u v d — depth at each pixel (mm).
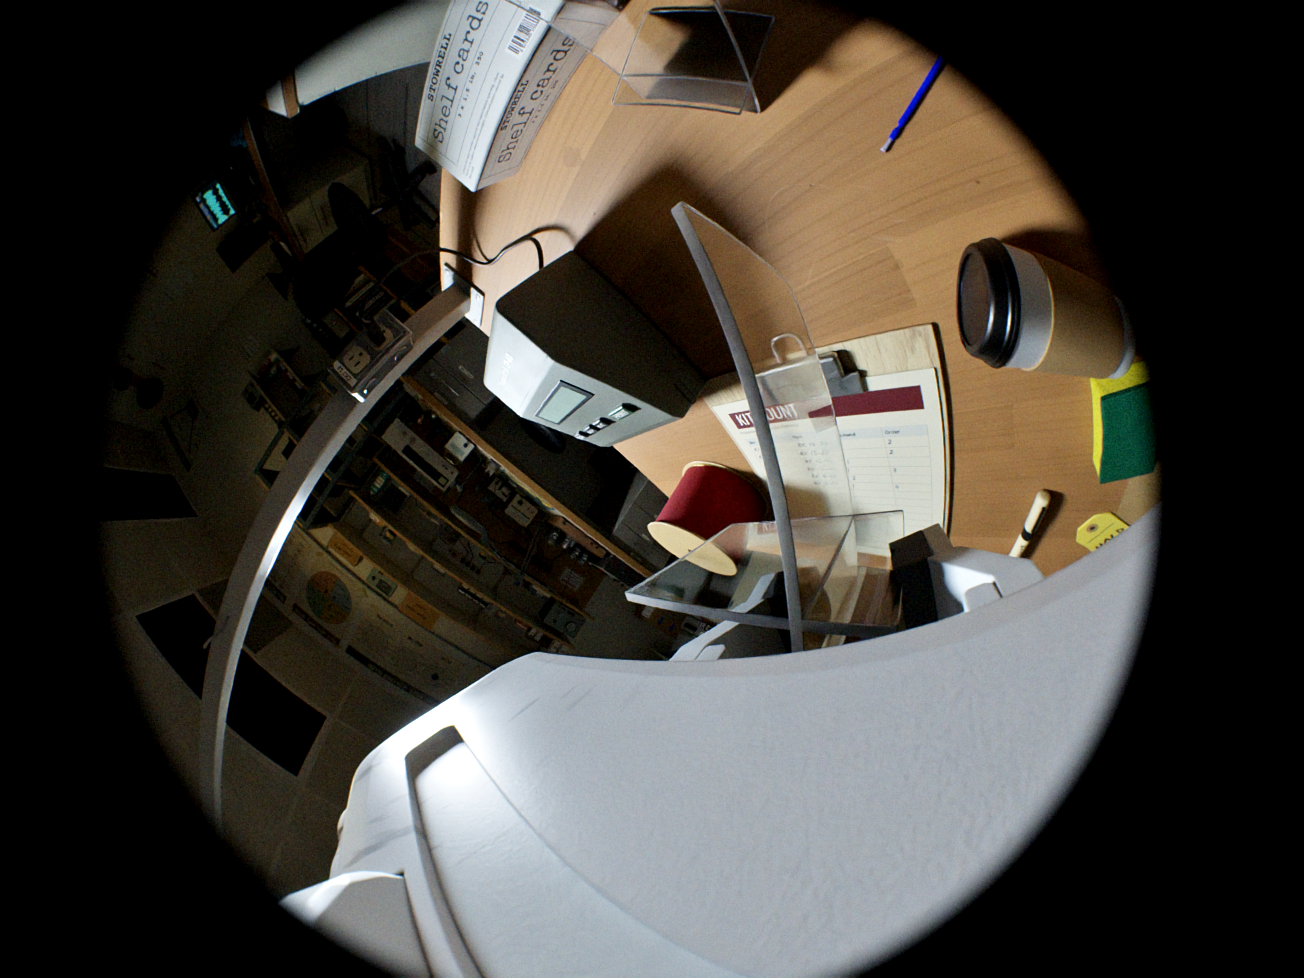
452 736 53
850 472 258
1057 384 56
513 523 2132
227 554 1002
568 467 2367
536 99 87
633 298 249
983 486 152
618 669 56
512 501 1926
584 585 2362
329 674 1225
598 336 233
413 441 1322
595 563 1852
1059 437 70
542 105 96
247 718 444
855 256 117
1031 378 73
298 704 810
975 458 146
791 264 148
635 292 242
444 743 50
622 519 1790
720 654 57
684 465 461
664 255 194
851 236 108
